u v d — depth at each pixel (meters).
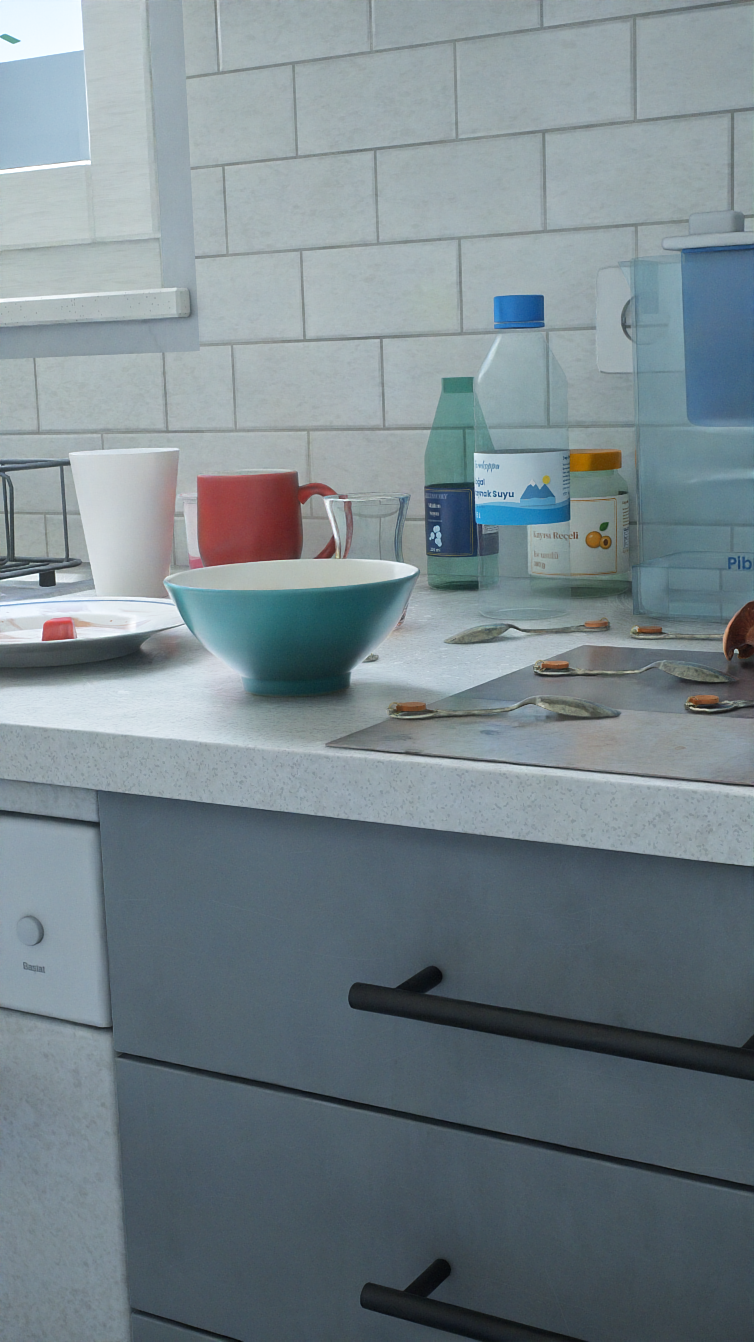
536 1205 0.795
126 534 1.320
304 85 1.431
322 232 1.445
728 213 1.116
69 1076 0.940
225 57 1.464
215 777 0.821
